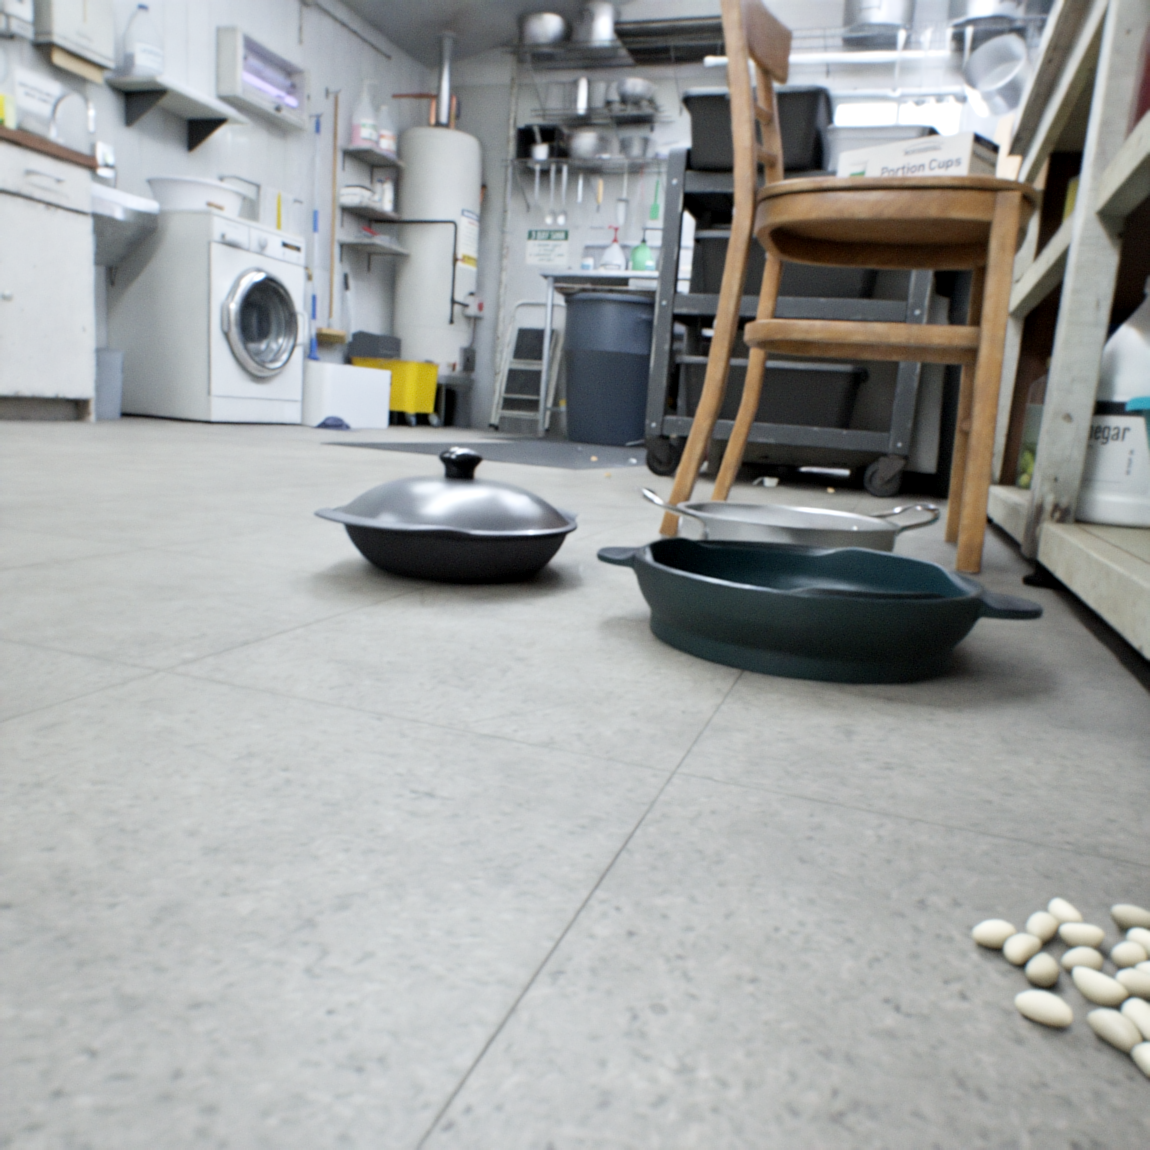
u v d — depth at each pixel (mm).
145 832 339
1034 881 354
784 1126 220
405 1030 243
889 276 2803
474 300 5745
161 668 533
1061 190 1809
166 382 3828
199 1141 203
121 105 3821
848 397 2477
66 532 963
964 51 5026
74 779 379
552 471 2502
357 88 5328
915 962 293
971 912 327
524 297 6046
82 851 322
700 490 2224
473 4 5313
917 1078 240
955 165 1191
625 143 5446
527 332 5980
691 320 2896
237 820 354
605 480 2315
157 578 774
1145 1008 263
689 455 1255
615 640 681
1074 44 1270
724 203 2717
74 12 3442
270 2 4568
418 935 287
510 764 430
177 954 268
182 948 271
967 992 279
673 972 278
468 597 793
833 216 1153
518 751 447
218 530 1053
